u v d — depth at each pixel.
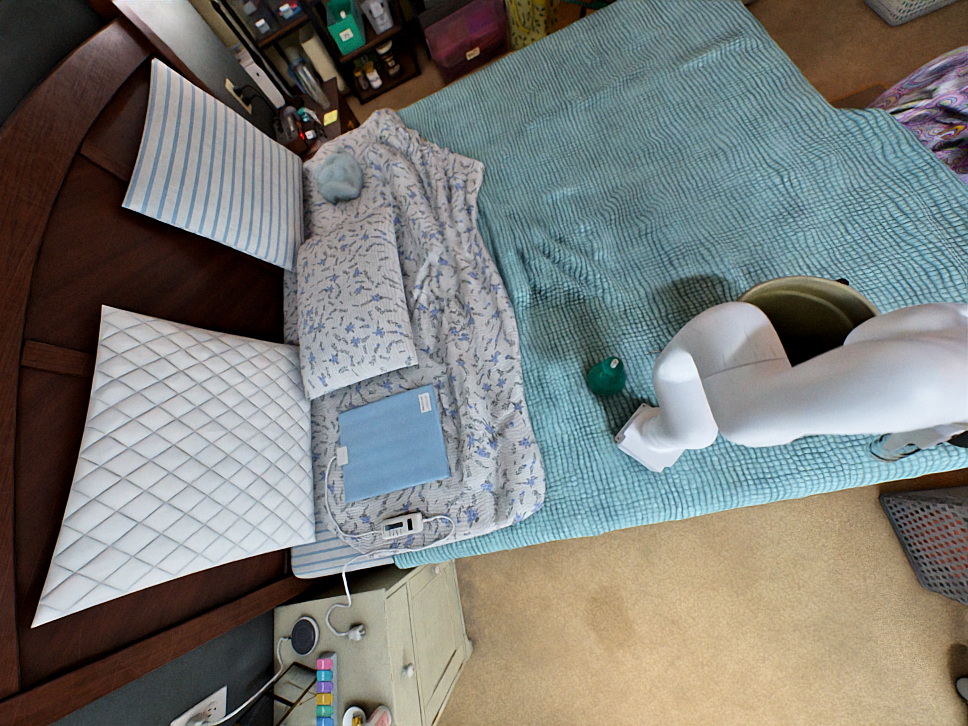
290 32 2.101
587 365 0.812
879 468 0.610
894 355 0.205
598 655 1.174
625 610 1.187
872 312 0.501
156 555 0.588
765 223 0.783
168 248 0.871
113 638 0.581
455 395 0.832
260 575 0.866
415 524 0.776
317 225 1.202
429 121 1.223
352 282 0.879
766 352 0.289
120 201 0.789
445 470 0.798
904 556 1.024
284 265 1.074
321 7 2.181
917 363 0.198
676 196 0.862
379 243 0.933
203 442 0.683
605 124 0.992
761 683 1.038
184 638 0.659
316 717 0.803
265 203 1.025
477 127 1.142
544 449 0.789
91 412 0.603
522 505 0.734
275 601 0.862
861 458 0.619
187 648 0.659
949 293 0.647
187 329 0.758
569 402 0.801
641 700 1.109
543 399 0.817
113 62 0.852
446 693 1.023
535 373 0.845
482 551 0.786
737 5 0.974
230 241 0.945
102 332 0.656
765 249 0.767
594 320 0.840
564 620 1.231
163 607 0.658
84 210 0.715
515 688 1.218
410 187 1.055
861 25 1.525
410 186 1.057
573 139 1.011
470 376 0.840
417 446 0.837
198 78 1.108
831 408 0.228
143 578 0.578
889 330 0.275
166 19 1.131
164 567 0.599
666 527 1.219
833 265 0.716
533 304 0.899
